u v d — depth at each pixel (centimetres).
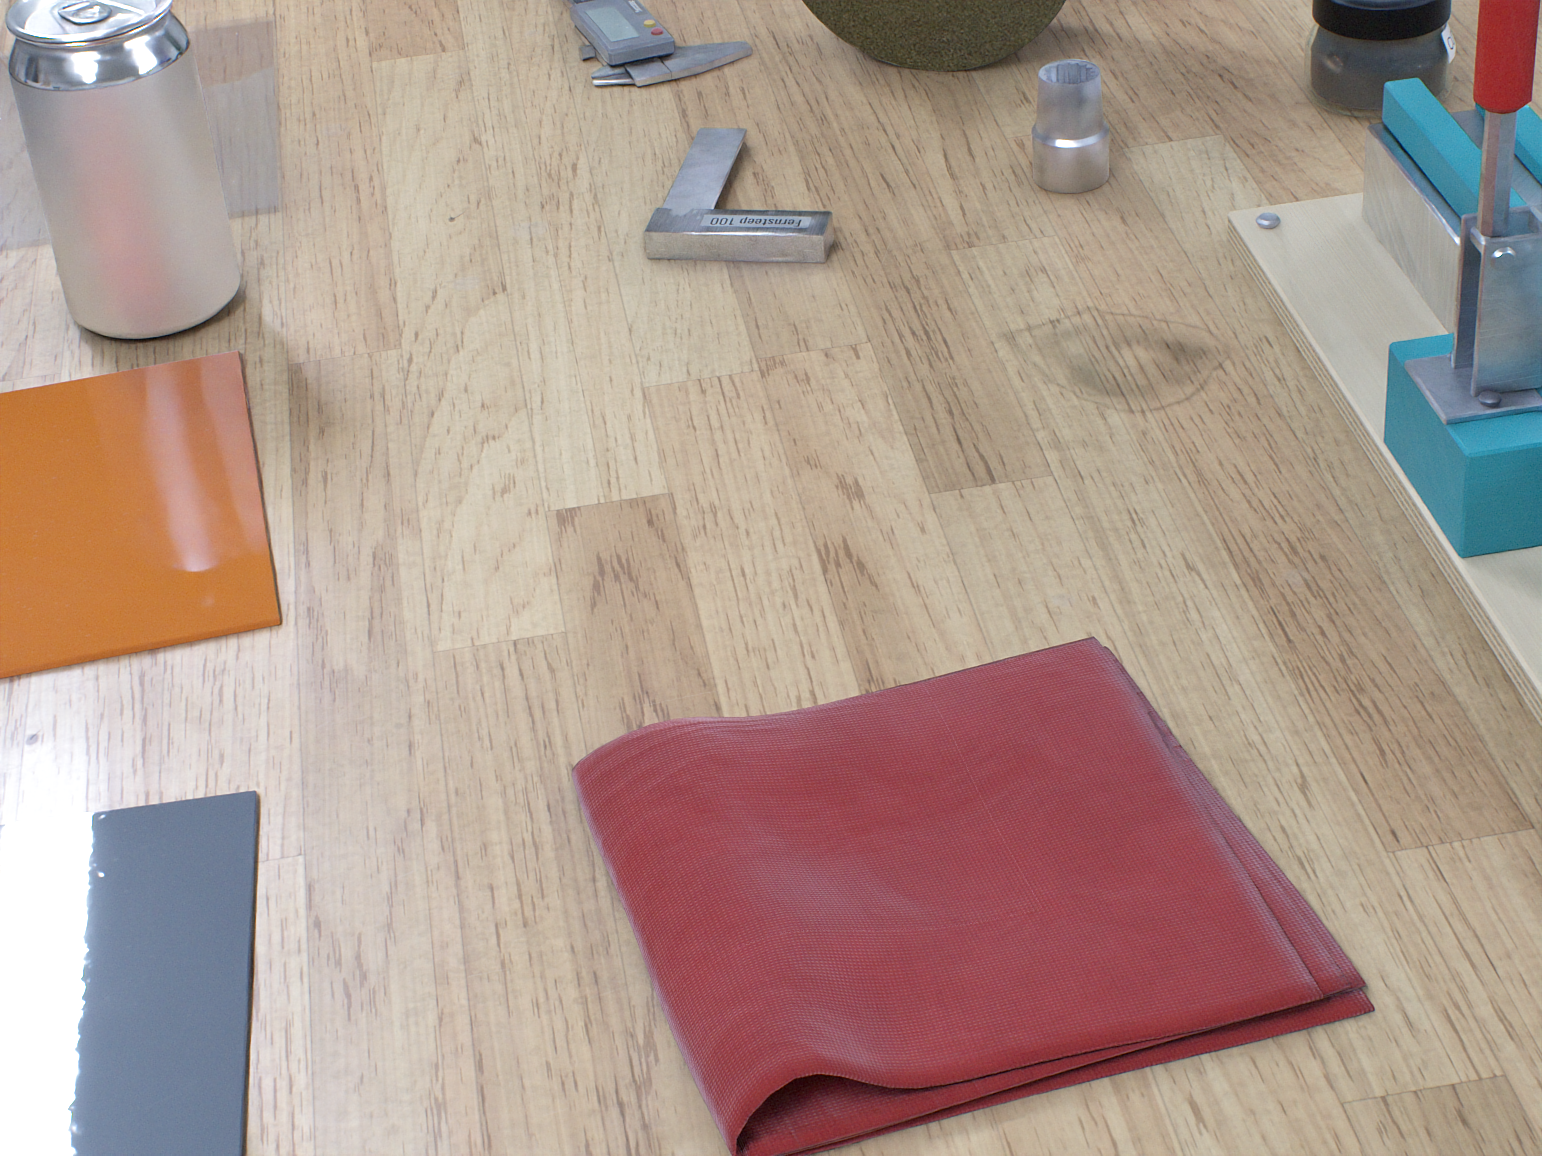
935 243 107.5
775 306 104.4
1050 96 108.2
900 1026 71.3
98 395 102.2
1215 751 80.9
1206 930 73.6
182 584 91.6
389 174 116.1
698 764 79.3
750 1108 68.0
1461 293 85.3
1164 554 89.2
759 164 114.2
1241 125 113.7
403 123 120.0
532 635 88.2
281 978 76.0
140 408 101.2
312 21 129.9
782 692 84.8
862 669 85.4
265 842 80.8
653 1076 71.8
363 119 120.7
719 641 87.2
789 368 100.6
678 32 125.7
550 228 111.0
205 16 131.4
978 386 98.6
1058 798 78.5
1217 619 86.1
